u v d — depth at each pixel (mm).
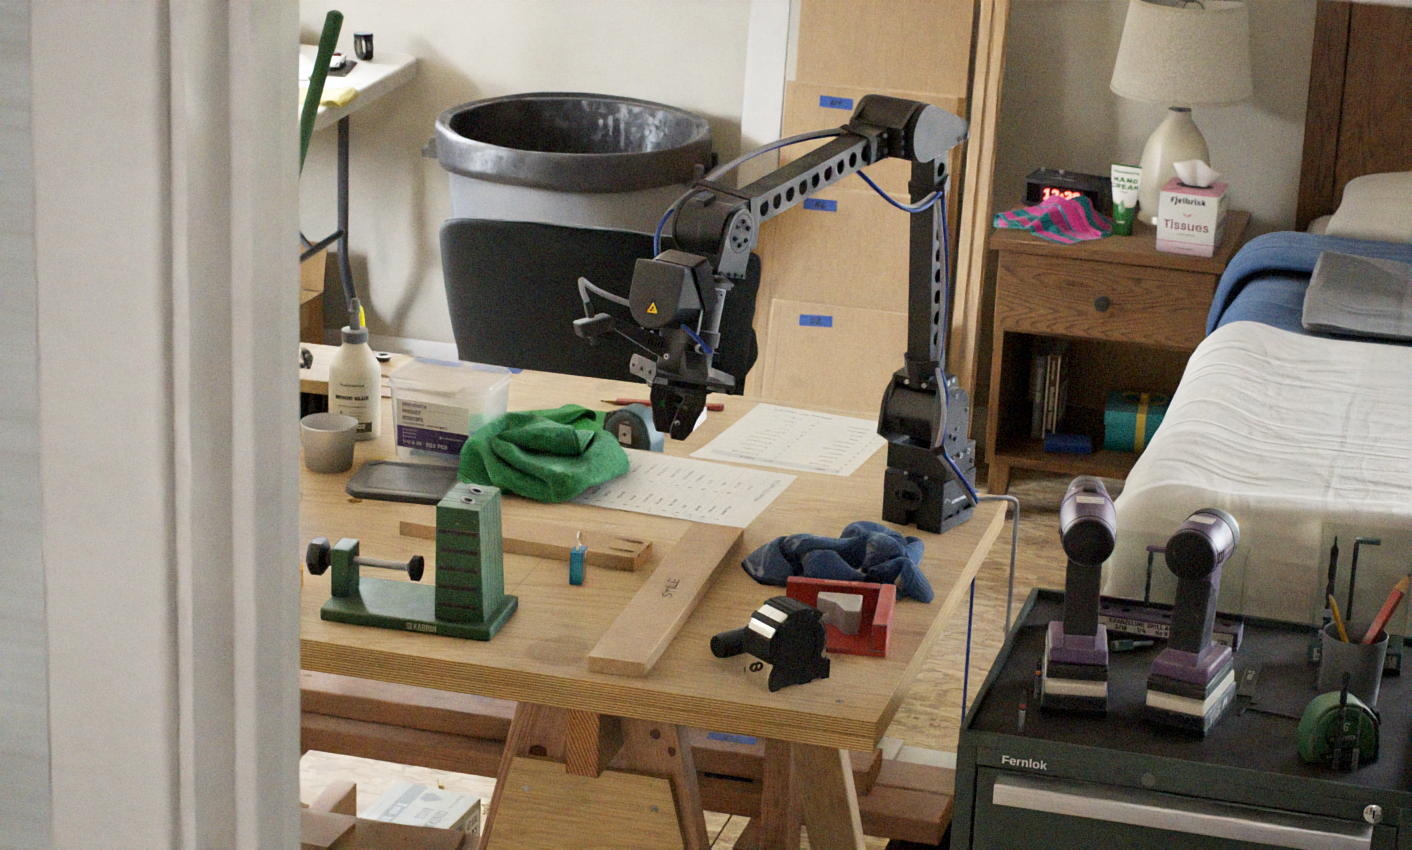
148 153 1297
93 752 1392
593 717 3566
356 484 4070
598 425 4488
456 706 4672
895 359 6655
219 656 1410
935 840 4469
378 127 7165
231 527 1405
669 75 6948
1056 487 6770
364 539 3912
